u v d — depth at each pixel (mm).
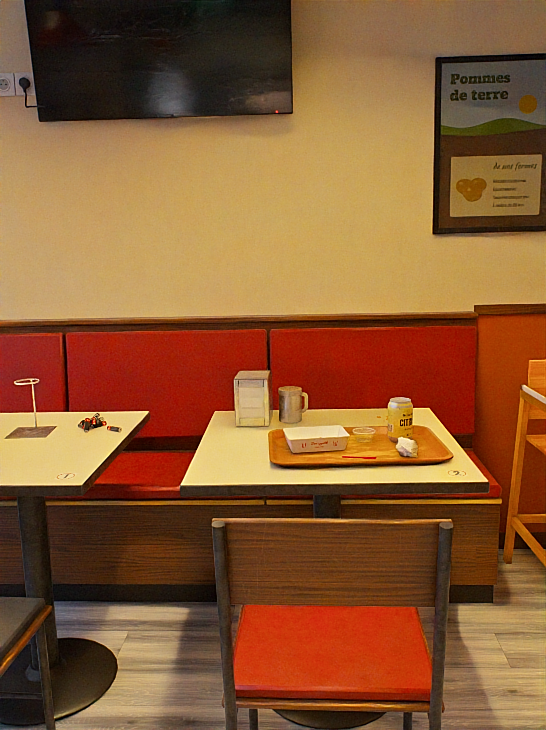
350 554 1159
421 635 1431
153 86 2534
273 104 2534
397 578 1168
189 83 2526
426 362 2620
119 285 2750
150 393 2685
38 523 1952
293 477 1598
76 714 1918
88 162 2669
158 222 2698
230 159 2641
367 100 2578
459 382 2621
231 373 2662
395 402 1813
